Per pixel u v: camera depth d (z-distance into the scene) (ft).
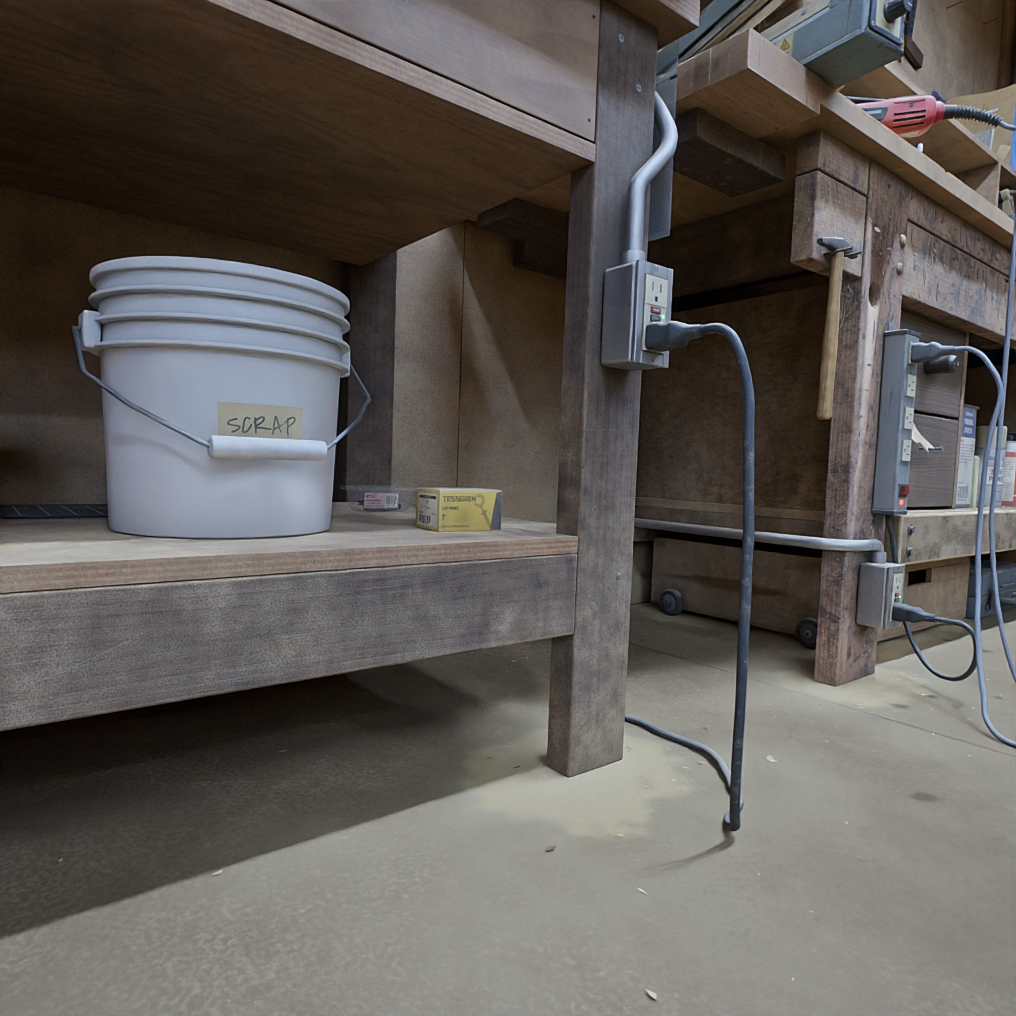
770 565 4.754
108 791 2.285
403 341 4.247
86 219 3.197
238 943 1.596
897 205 3.712
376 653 1.976
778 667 4.025
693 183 3.885
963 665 4.211
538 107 2.187
